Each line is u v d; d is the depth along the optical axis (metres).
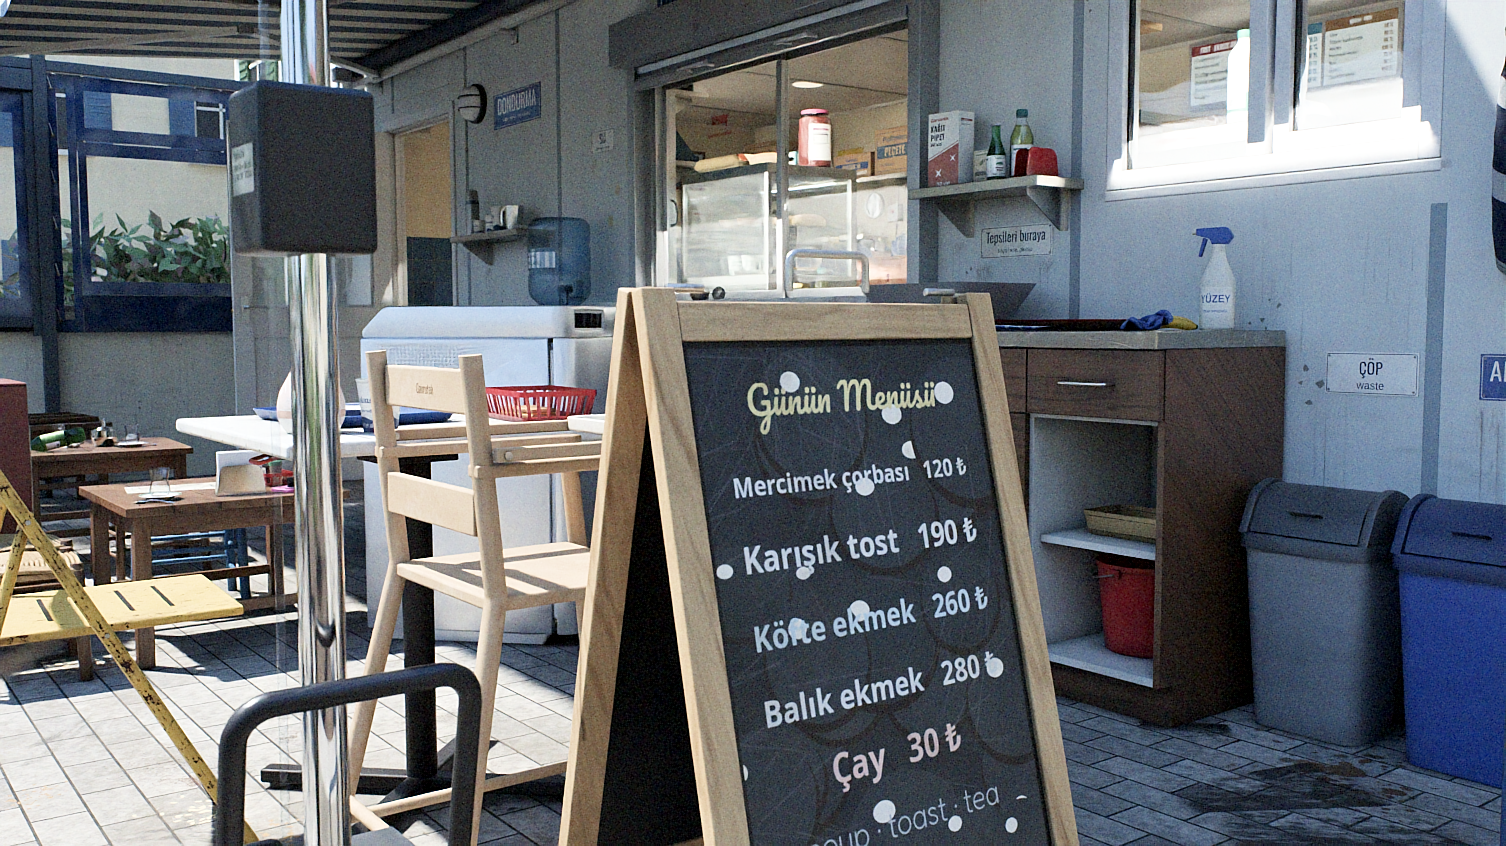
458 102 6.808
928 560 1.563
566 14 5.855
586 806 1.568
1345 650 2.765
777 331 1.478
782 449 1.459
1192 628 2.946
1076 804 2.462
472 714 1.122
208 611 2.118
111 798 2.508
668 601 1.563
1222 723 2.956
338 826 1.130
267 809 2.449
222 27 5.937
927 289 1.660
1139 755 2.740
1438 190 2.834
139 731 2.921
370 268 7.591
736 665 1.372
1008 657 1.616
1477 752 2.563
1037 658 1.638
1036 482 3.151
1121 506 3.259
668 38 4.905
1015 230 3.799
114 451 4.910
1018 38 3.760
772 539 1.429
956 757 1.536
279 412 2.166
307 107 1.067
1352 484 3.022
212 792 2.086
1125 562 3.268
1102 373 2.940
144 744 2.830
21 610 2.130
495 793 2.492
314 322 1.092
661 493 1.361
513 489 3.647
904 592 1.531
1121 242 3.507
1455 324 2.819
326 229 1.082
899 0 4.045
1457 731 2.590
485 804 2.471
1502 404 2.750
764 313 1.471
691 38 4.784
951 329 1.649
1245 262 3.214
